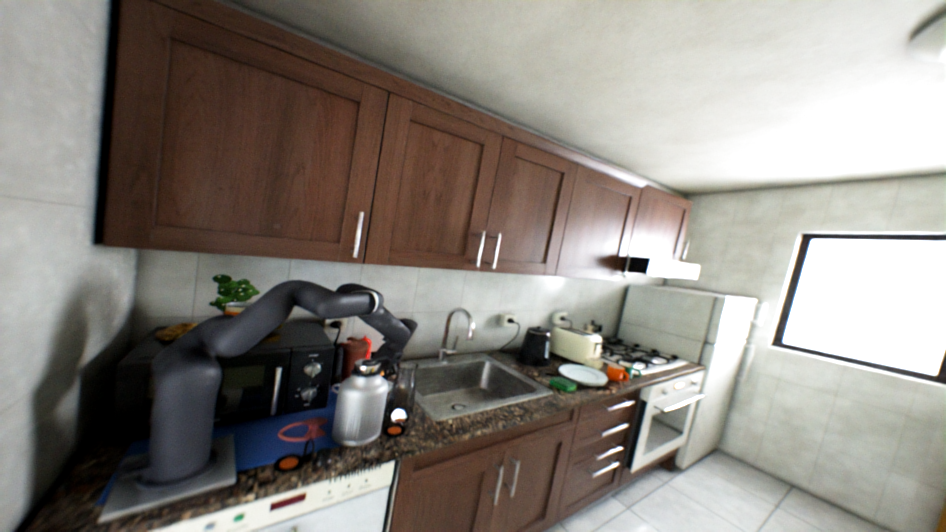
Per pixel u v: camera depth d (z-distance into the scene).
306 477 0.690
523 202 1.272
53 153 0.502
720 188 2.340
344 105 0.864
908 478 1.638
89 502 0.576
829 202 1.959
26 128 0.440
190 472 0.639
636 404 1.565
